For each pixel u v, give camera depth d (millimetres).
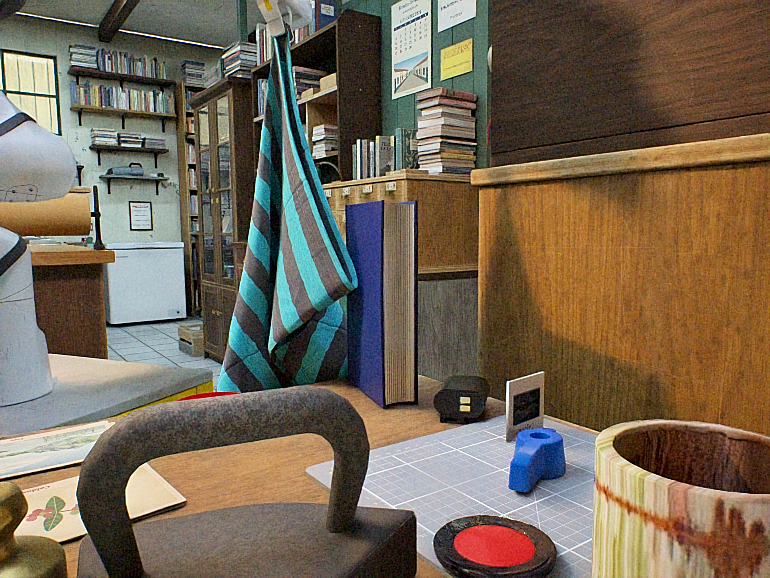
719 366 512
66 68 6240
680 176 528
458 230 2483
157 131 6814
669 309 545
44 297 1684
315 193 682
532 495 397
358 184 2582
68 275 1714
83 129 6381
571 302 635
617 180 580
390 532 283
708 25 510
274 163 744
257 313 721
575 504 383
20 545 235
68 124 6296
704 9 512
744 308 492
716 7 504
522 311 693
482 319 749
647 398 570
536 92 668
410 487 410
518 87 689
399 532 288
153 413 241
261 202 713
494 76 718
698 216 518
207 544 272
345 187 2680
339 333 737
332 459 468
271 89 718
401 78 2937
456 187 2455
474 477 426
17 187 820
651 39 553
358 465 280
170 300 6469
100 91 6314
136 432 235
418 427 542
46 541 245
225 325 4237
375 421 560
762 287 479
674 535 177
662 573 180
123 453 233
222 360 4412
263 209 714
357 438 277
